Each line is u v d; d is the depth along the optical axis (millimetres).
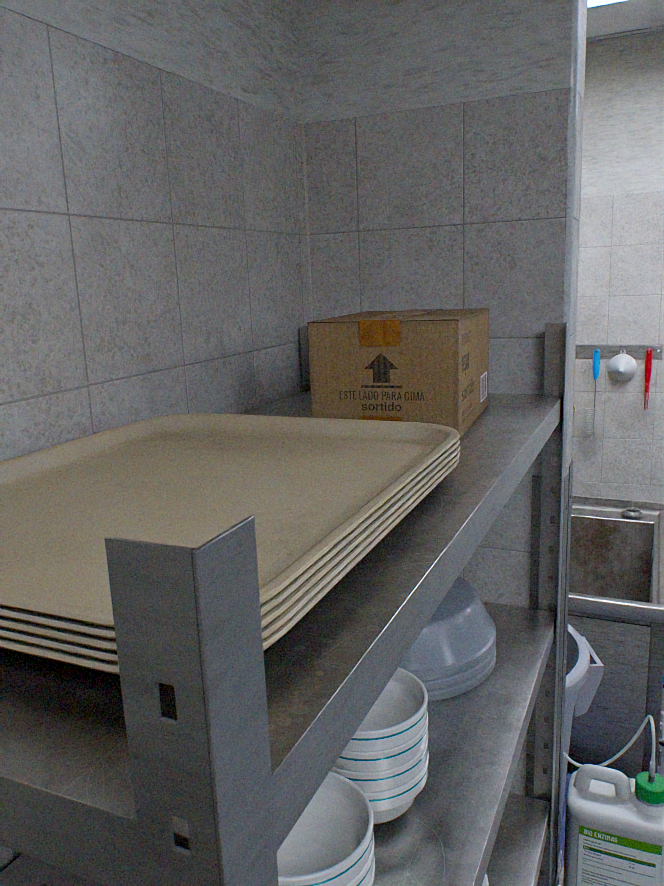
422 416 830
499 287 1145
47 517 518
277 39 1127
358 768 695
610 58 2525
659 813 1257
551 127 1066
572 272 1124
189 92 929
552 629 1146
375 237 1210
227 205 1024
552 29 1037
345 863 561
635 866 1258
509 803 1264
